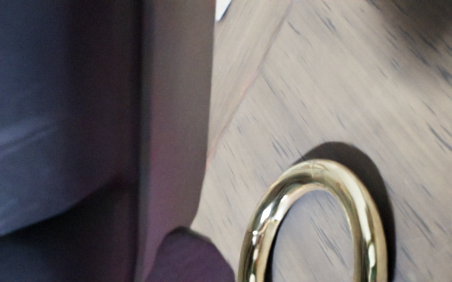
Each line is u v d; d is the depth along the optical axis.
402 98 0.138
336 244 0.145
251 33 0.318
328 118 0.153
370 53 0.147
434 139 0.131
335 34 0.156
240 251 0.159
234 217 0.171
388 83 0.142
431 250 0.127
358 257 0.132
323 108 0.154
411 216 0.132
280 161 0.162
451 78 0.131
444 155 0.129
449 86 0.131
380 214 0.135
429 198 0.130
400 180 0.135
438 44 0.134
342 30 0.154
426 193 0.130
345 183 0.138
